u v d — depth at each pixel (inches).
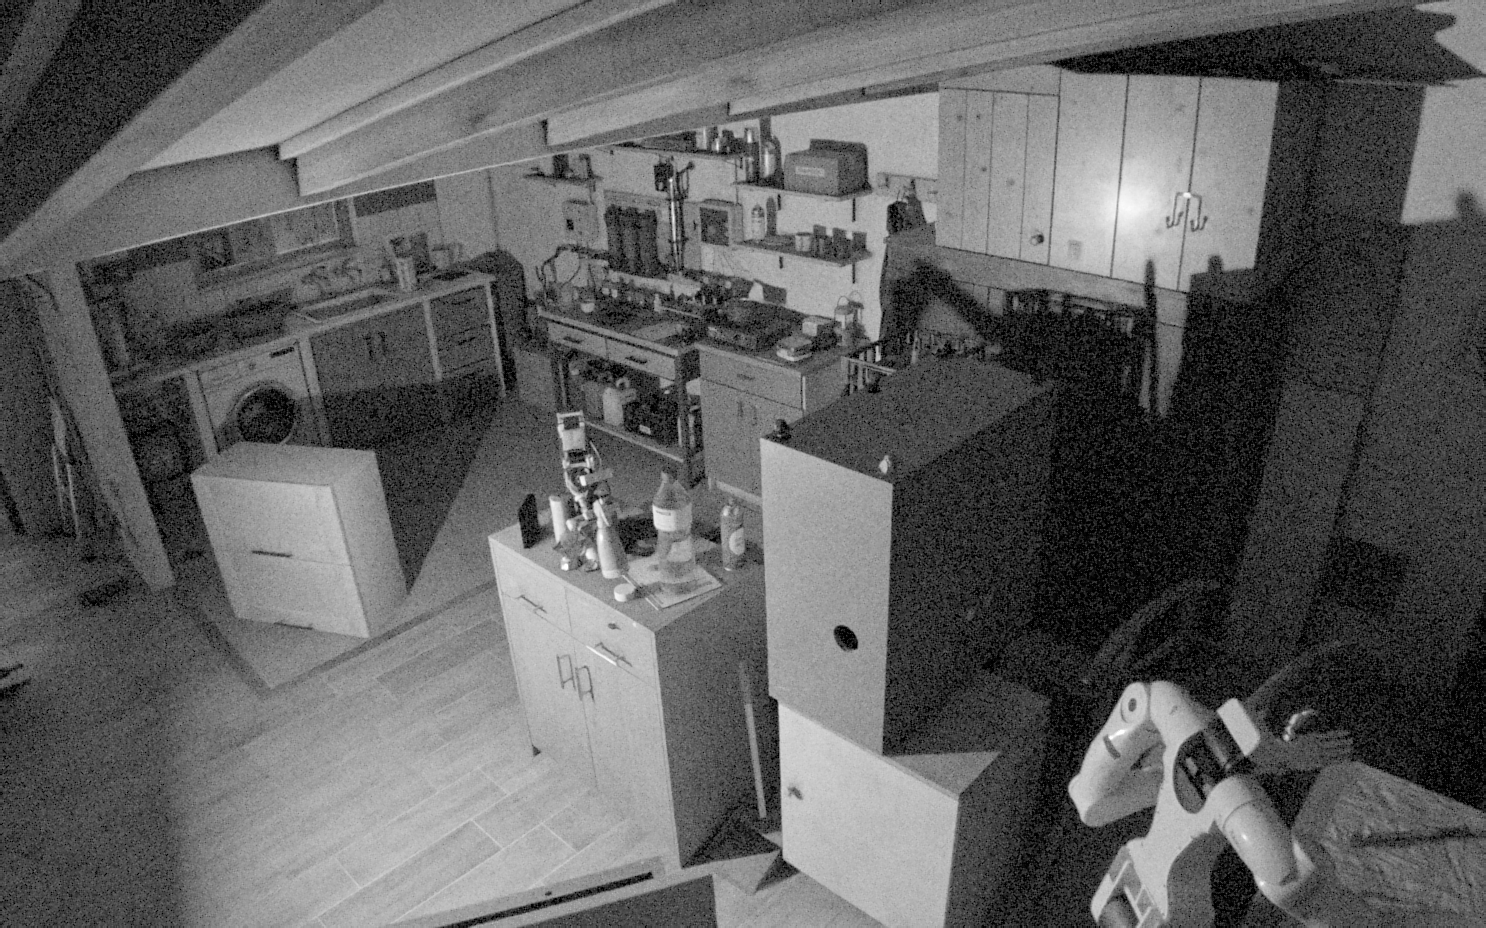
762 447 93.46
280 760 138.99
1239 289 118.15
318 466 160.65
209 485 159.80
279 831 126.10
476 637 166.59
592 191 237.16
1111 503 142.78
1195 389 127.44
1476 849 77.73
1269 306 127.28
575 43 51.67
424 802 131.36
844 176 174.76
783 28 42.00
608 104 92.68
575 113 96.51
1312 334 132.84
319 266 237.03
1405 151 117.47
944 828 95.35
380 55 49.93
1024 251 137.78
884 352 131.04
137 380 191.79
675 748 112.16
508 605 126.53
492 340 256.07
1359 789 85.78
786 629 100.82
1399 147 117.81
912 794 96.90
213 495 160.96
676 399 243.13
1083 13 58.91
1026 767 104.62
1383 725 134.51
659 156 215.22
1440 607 133.90
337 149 75.60
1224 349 122.37
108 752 139.95
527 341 261.65
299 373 218.88
